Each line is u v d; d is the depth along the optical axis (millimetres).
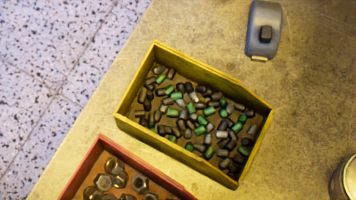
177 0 930
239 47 893
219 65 886
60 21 1853
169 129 841
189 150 827
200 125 839
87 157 788
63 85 1778
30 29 1854
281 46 886
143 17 926
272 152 833
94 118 877
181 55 820
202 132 834
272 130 844
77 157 859
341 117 840
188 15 920
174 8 926
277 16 838
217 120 848
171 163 842
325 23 892
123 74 897
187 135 834
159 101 866
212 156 830
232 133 828
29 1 1889
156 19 923
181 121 840
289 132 841
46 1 1883
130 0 1854
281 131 842
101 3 1861
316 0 906
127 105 848
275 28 835
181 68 860
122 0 1857
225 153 820
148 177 833
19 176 1695
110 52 1800
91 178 843
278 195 812
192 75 861
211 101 848
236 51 891
